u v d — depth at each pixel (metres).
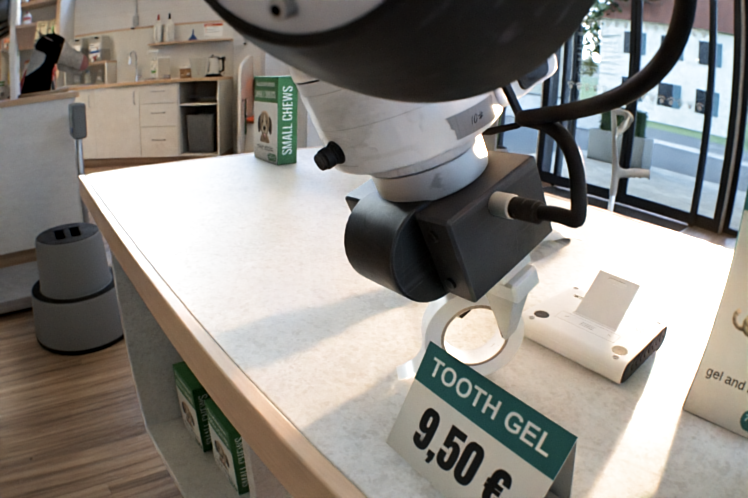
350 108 0.196
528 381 0.297
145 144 4.751
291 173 0.866
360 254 0.244
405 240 0.223
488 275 0.226
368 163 0.209
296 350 0.328
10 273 1.982
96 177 0.828
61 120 2.176
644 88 0.128
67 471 1.040
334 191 0.749
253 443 0.280
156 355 0.985
